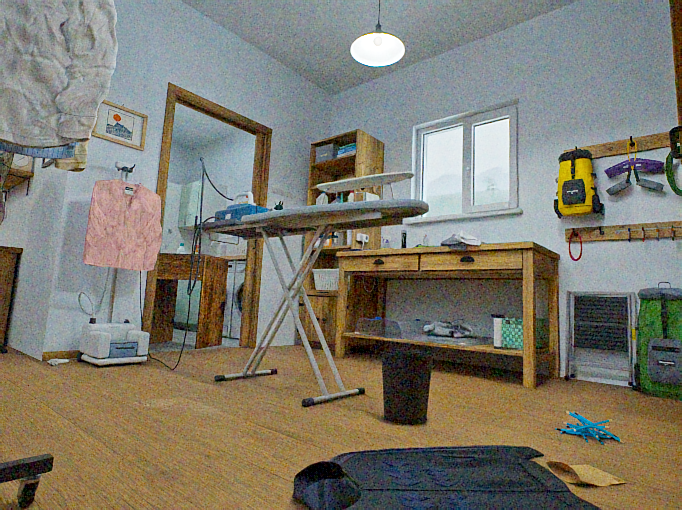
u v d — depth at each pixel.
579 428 1.527
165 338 3.880
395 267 3.153
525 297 2.515
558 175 3.110
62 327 2.648
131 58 3.061
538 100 3.279
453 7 3.313
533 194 3.210
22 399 1.657
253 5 3.402
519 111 3.366
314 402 1.795
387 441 1.366
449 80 3.830
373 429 1.489
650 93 2.799
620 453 1.361
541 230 3.137
